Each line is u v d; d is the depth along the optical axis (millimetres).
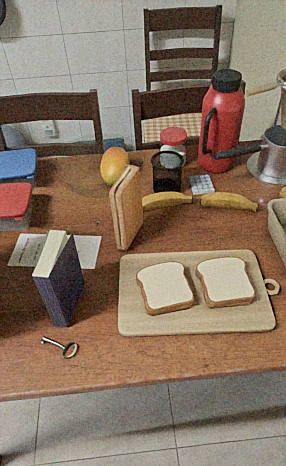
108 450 1284
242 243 904
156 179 1065
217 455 1263
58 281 680
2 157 1065
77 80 1978
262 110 1582
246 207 971
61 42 1832
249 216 967
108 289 824
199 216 973
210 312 760
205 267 807
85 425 1341
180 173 995
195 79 2037
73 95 1175
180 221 963
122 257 868
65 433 1326
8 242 932
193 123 1858
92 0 1713
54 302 693
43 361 716
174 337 740
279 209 910
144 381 687
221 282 779
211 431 1314
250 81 1691
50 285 651
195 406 1372
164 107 1212
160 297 758
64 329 761
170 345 729
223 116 956
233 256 859
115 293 816
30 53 1856
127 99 2083
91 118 1231
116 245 913
